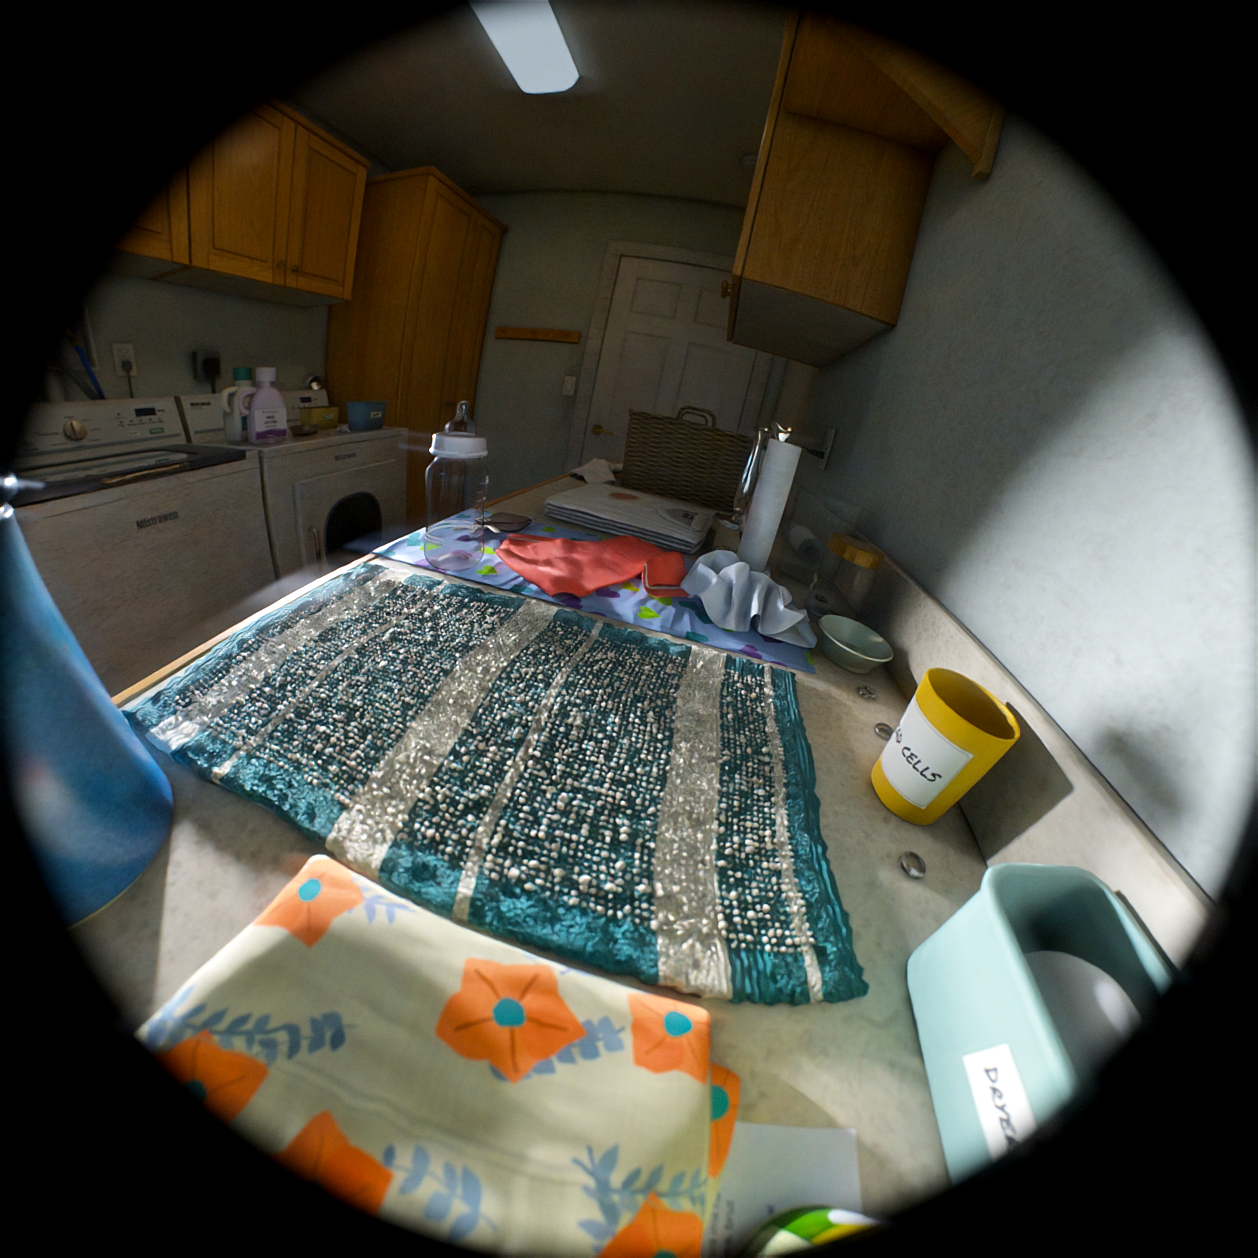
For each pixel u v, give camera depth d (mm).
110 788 88
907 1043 106
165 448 769
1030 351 240
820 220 491
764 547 523
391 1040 80
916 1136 75
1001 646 265
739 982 131
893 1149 72
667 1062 94
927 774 211
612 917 154
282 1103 55
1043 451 232
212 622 847
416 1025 86
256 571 979
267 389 874
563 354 2055
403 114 889
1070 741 170
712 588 442
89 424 592
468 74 729
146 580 621
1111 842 117
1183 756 102
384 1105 65
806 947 146
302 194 817
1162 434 128
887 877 189
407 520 2009
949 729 197
